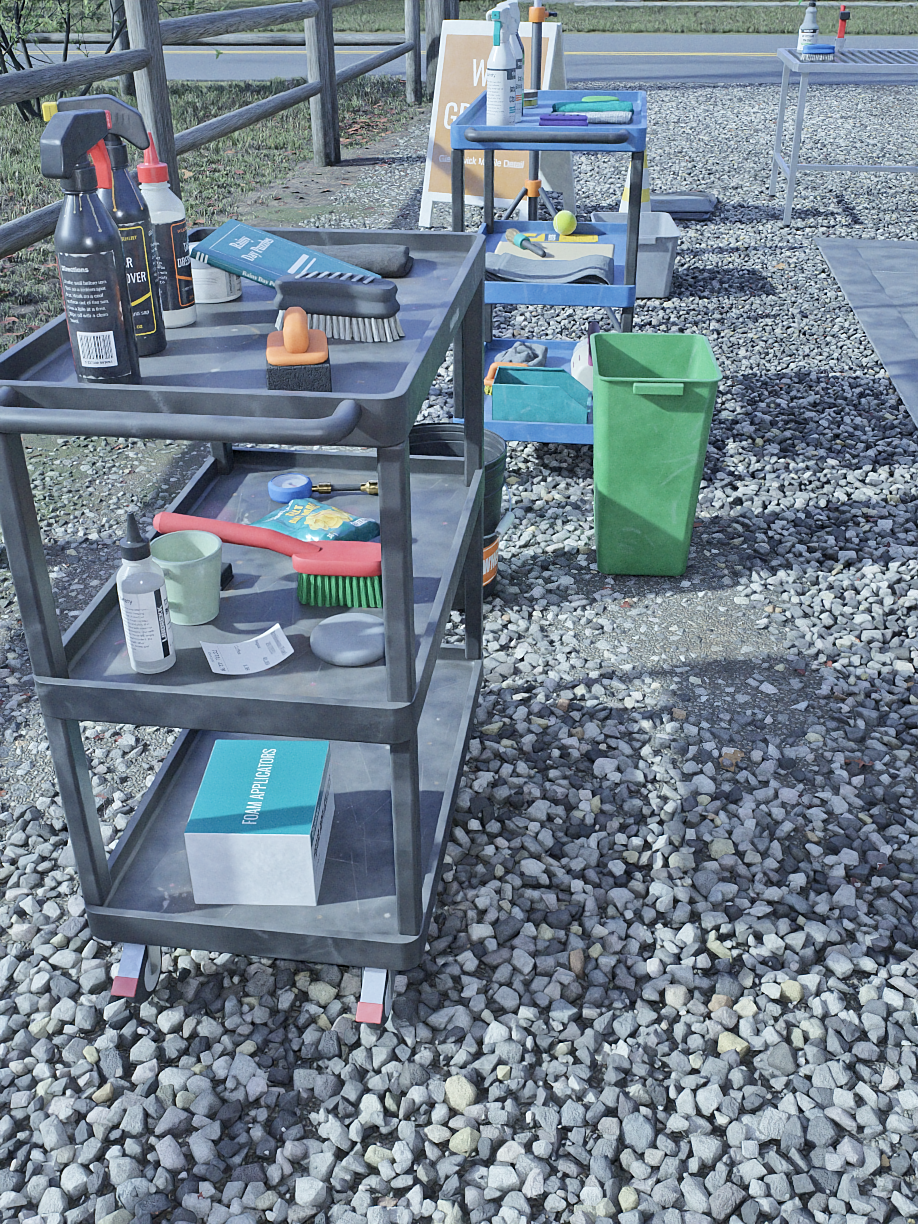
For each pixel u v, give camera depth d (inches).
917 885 69.93
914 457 127.11
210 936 58.77
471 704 74.75
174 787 69.61
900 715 85.22
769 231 220.60
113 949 66.53
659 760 80.88
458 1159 54.40
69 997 63.49
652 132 331.70
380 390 47.67
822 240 212.11
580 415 116.85
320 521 64.85
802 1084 57.97
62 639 55.38
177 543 59.38
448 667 80.71
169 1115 56.65
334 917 60.34
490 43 212.05
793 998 62.90
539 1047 60.39
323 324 53.70
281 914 60.54
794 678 88.89
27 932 67.04
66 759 54.88
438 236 67.10
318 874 61.63
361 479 74.19
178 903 61.28
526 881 70.43
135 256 49.53
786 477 121.54
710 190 255.82
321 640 55.77
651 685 88.61
